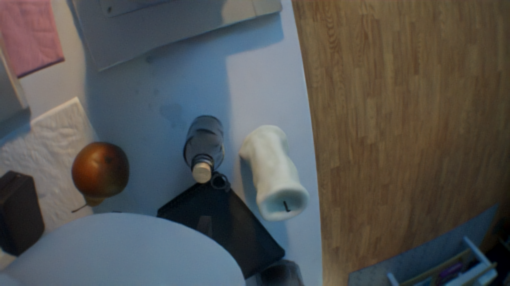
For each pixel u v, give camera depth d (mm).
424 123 1173
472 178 1413
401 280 1852
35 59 236
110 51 233
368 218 1422
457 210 1540
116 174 247
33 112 262
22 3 205
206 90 274
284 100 286
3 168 289
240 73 269
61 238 53
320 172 1235
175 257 55
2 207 228
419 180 1341
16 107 243
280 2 228
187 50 254
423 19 938
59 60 241
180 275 50
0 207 227
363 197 1340
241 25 248
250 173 323
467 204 1533
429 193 1404
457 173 1366
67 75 250
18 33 219
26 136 274
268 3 228
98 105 269
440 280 1656
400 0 900
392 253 1633
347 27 946
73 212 308
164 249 56
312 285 451
